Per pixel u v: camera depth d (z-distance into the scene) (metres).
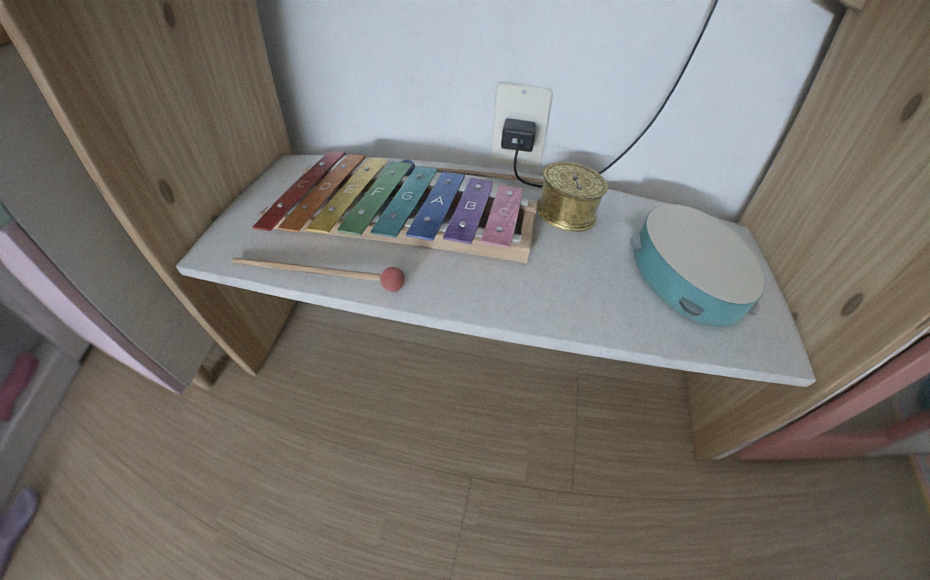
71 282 0.215
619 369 0.526
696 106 0.330
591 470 0.424
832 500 0.329
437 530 0.376
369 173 0.364
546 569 0.342
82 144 0.165
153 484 0.364
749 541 0.325
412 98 0.420
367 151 0.502
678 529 0.358
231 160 0.366
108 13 0.137
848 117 0.182
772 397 0.291
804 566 0.275
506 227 0.304
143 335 0.320
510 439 0.456
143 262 0.308
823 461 0.378
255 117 0.384
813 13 0.179
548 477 0.421
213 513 0.357
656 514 0.376
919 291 0.121
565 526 0.377
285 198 0.336
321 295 0.287
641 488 0.402
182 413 0.447
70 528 0.275
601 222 0.361
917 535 0.233
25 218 0.150
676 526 0.361
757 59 0.252
